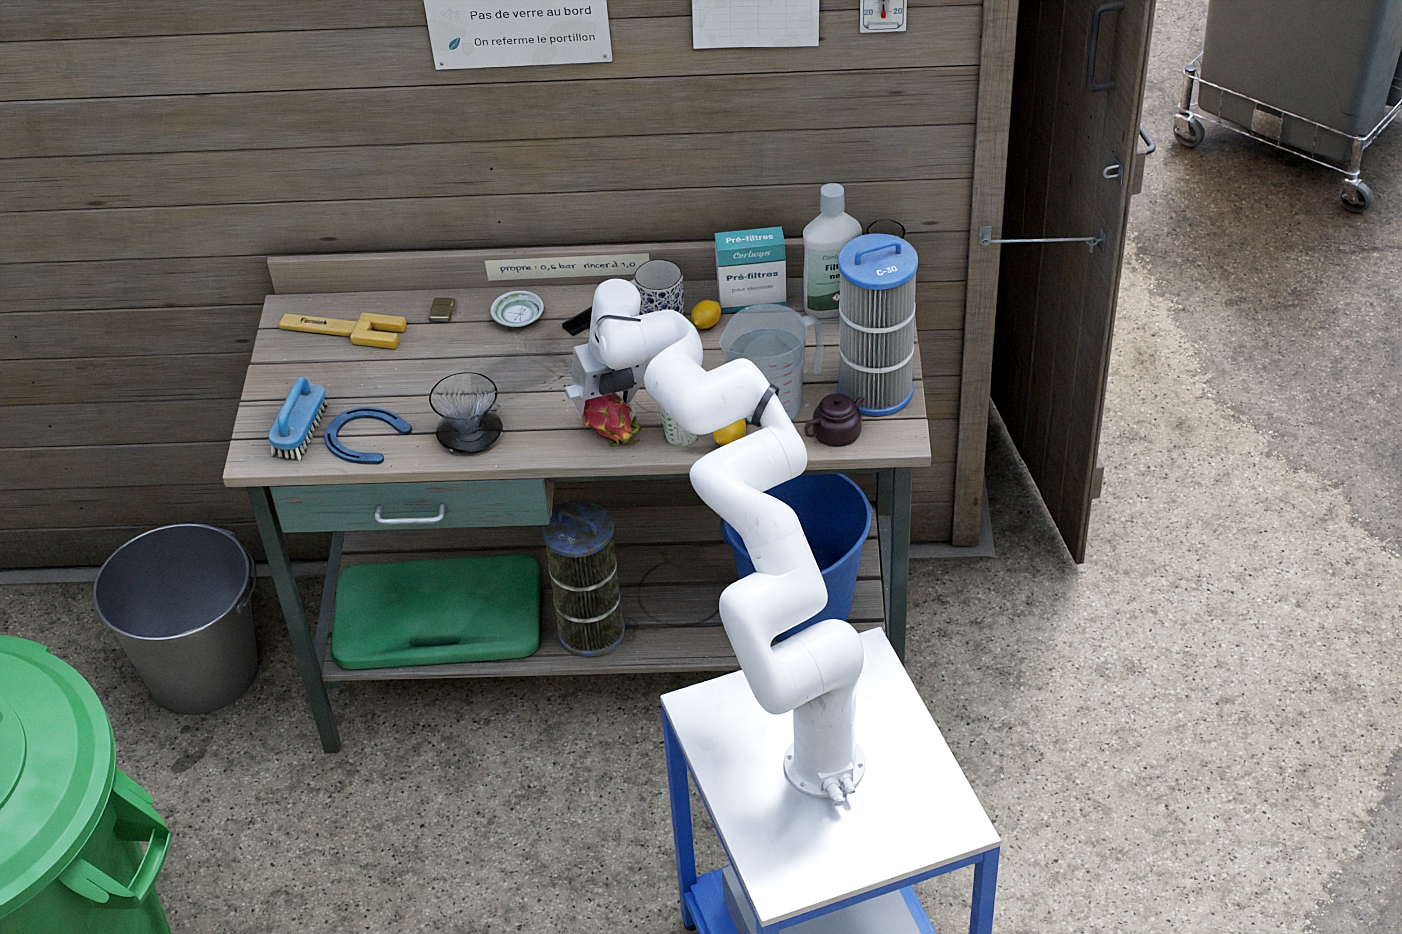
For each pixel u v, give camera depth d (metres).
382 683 4.228
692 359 3.135
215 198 3.746
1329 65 4.912
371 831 3.975
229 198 3.745
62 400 4.109
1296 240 5.064
